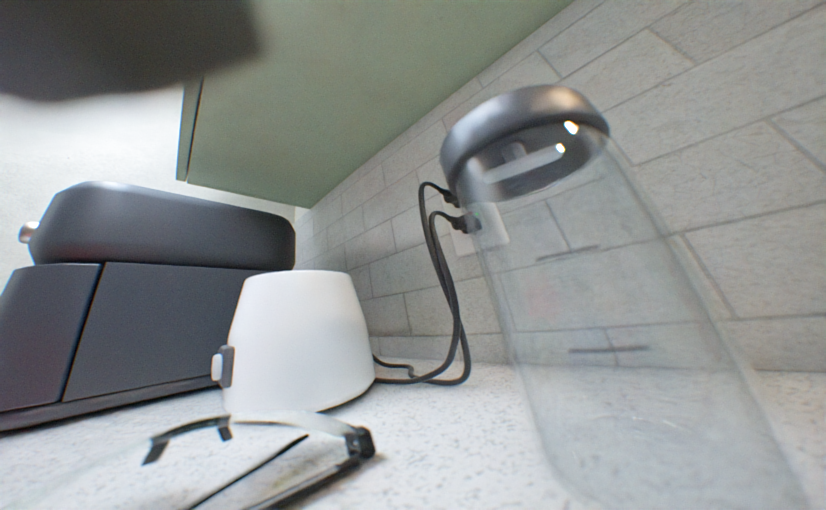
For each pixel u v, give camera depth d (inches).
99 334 7.69
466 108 13.12
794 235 4.91
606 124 3.63
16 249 14.70
